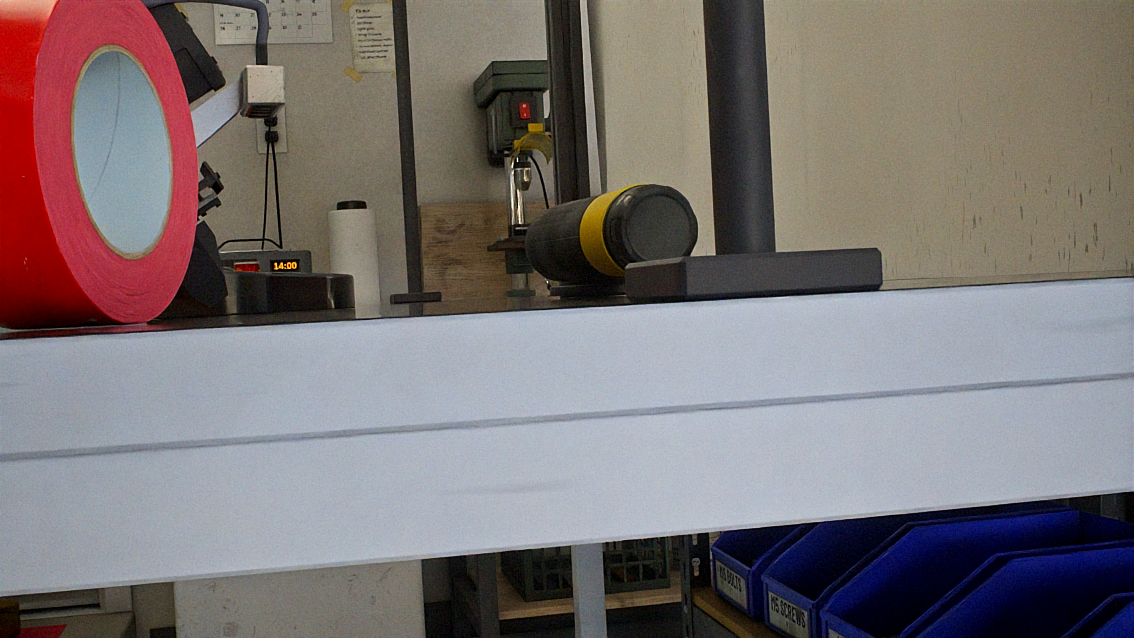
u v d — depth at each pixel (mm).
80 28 461
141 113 524
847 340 356
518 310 359
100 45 475
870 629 1215
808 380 354
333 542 339
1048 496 381
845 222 987
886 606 1218
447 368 334
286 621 2643
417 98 3249
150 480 329
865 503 369
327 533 339
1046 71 719
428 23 3251
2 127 428
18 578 323
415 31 3245
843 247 991
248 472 334
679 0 1347
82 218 456
